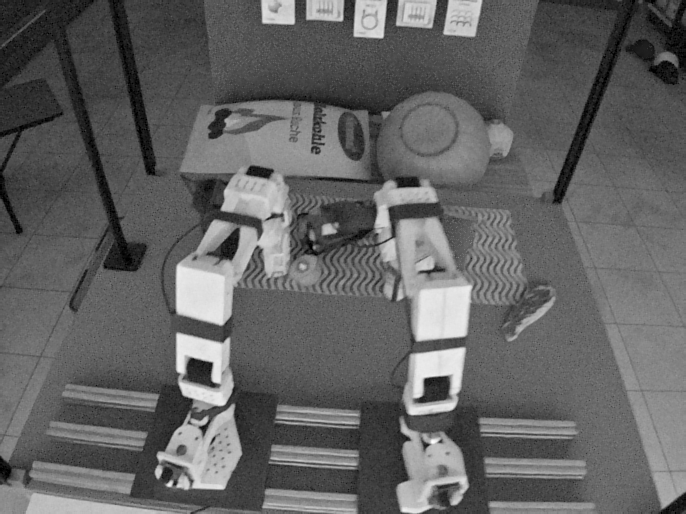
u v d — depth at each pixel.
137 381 0.744
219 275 0.527
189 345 0.569
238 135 1.261
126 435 0.664
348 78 1.447
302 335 0.818
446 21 1.237
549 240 1.001
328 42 1.377
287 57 1.410
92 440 0.656
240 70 1.440
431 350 0.552
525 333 0.839
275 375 0.764
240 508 0.601
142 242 0.944
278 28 1.355
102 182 0.790
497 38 1.349
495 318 0.859
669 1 4.332
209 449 0.636
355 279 0.905
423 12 1.218
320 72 1.438
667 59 3.732
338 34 1.361
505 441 0.705
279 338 0.811
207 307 0.545
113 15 0.852
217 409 0.614
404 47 1.379
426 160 1.113
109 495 0.625
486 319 0.857
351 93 1.478
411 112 1.139
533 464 0.662
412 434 0.631
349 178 1.345
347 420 0.697
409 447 0.645
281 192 0.659
